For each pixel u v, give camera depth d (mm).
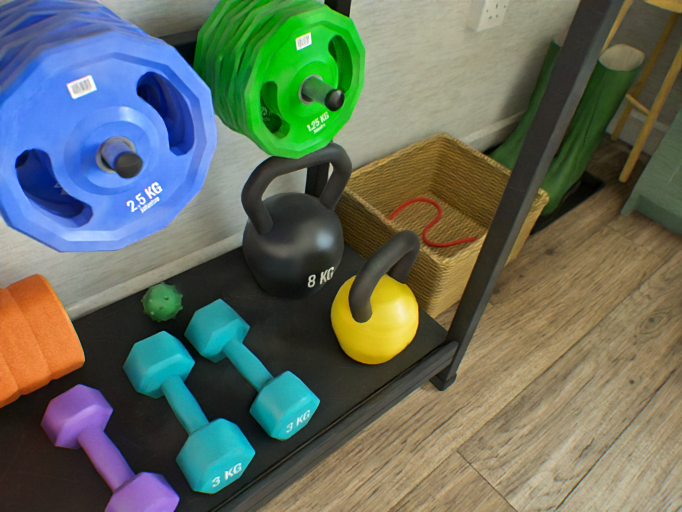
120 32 500
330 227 903
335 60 758
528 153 679
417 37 1112
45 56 464
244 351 810
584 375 1066
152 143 575
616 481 915
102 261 912
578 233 1388
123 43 500
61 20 505
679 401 1049
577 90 616
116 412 773
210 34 678
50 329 717
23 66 464
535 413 991
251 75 635
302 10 644
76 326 877
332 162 873
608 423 994
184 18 760
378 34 1033
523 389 1026
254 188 807
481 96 1416
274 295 957
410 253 837
